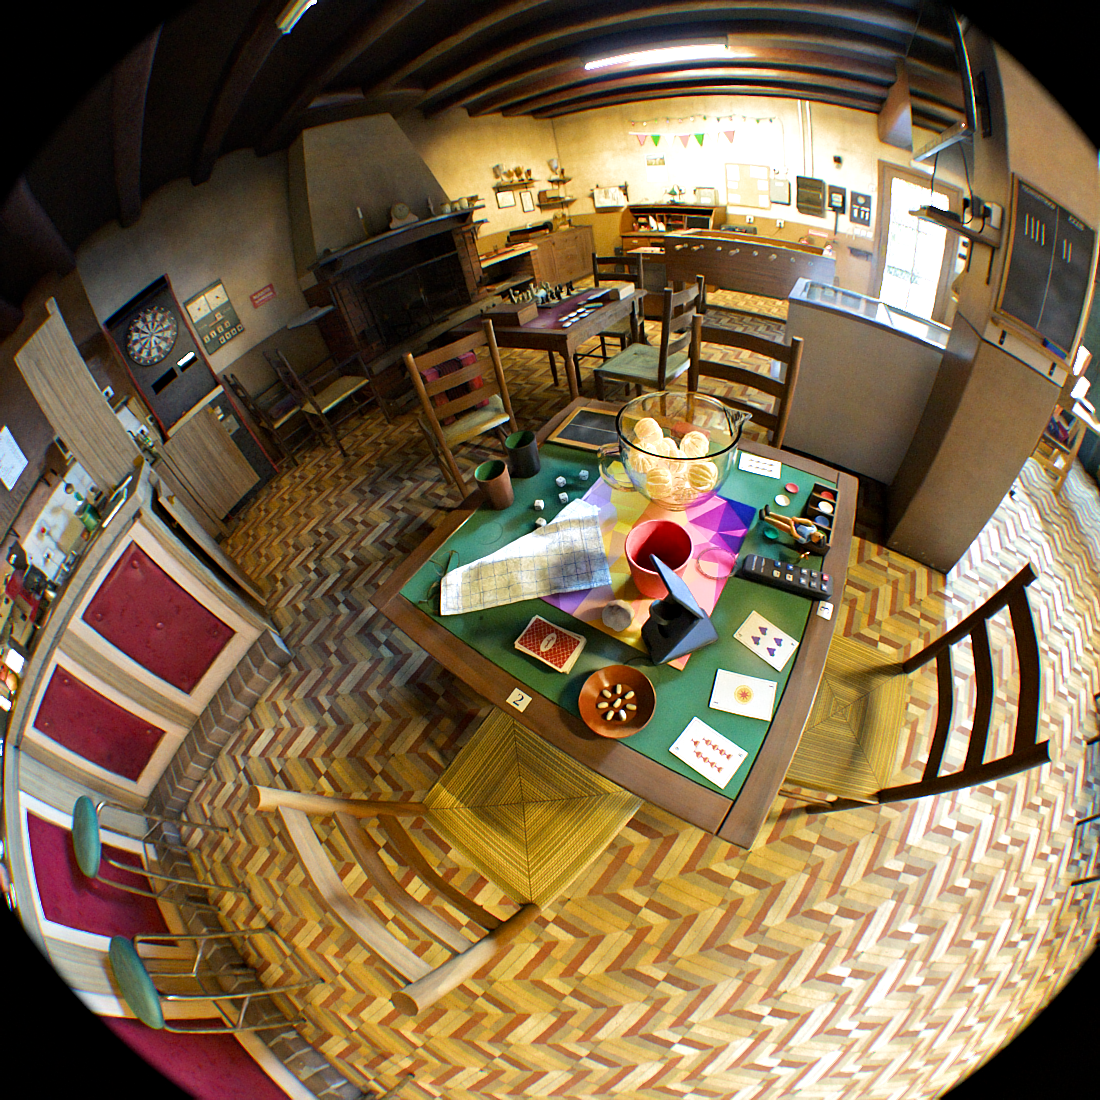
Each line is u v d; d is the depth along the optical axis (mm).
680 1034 447
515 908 827
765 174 2721
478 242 3705
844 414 1500
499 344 1766
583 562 695
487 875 588
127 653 863
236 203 1447
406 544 1879
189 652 1160
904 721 934
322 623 1638
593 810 660
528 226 4103
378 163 1944
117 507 740
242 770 1157
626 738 495
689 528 708
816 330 1311
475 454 2276
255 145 1173
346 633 1581
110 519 716
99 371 1140
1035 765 179
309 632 1614
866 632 1186
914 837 664
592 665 574
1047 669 739
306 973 574
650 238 3765
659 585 573
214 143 695
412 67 1011
